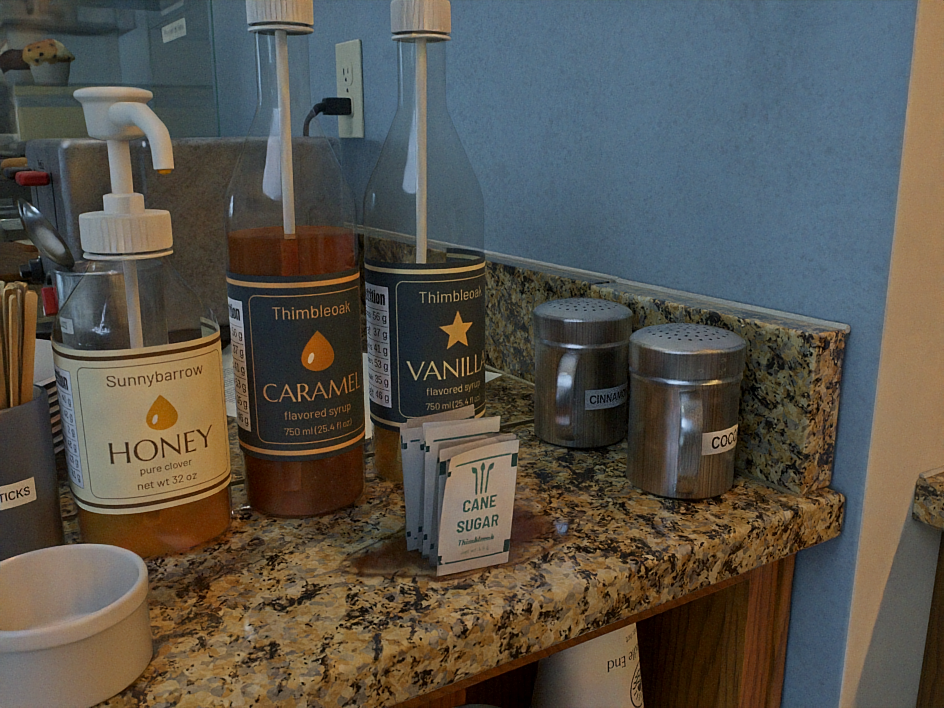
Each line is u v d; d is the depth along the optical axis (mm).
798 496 532
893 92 483
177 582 434
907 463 552
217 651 375
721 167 596
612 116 682
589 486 551
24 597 379
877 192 500
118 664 342
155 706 339
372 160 1055
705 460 521
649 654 693
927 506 557
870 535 547
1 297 412
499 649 410
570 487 550
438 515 424
